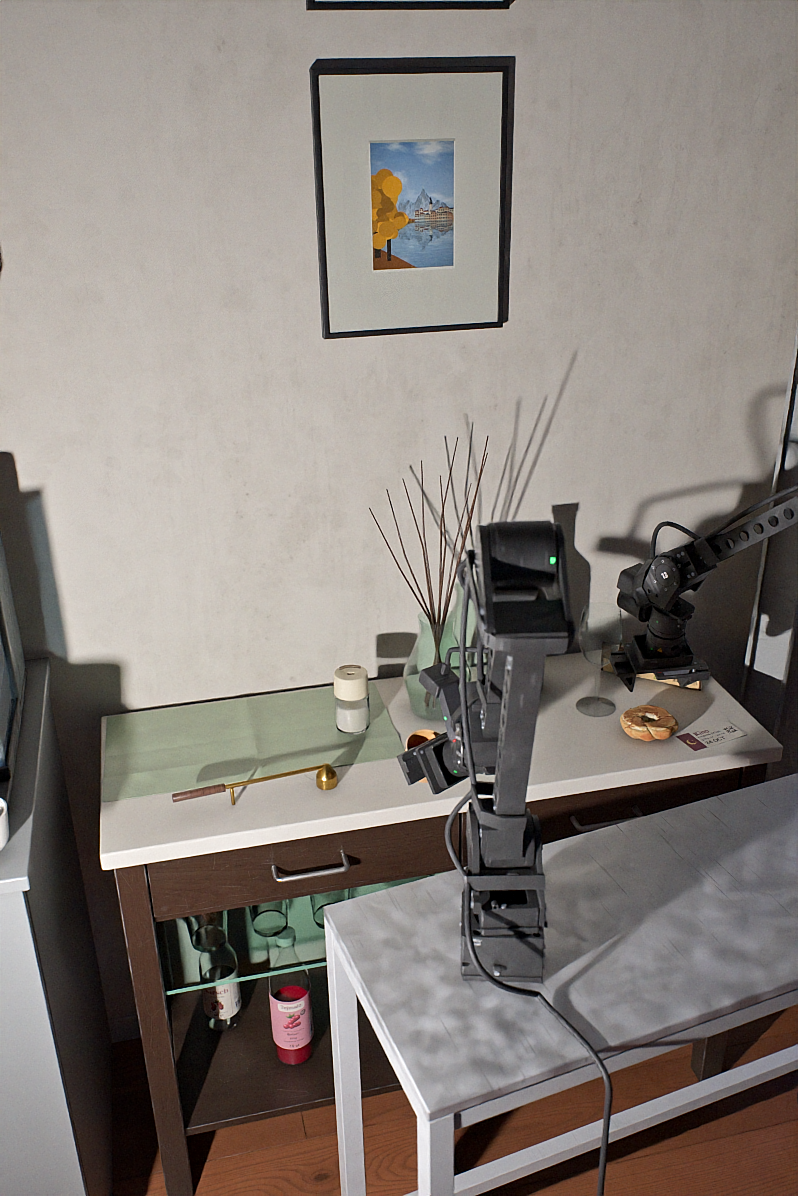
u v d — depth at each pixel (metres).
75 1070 1.675
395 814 1.694
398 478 1.918
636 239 1.842
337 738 1.867
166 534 1.860
